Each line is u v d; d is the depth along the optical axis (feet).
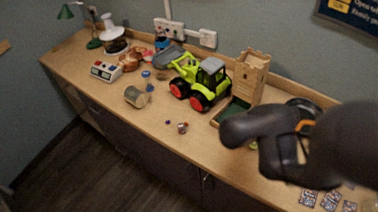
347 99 2.461
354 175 0.553
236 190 2.563
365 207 1.692
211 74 2.460
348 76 2.244
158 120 2.875
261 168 1.478
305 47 2.416
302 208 1.927
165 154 3.242
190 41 3.638
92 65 3.631
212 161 2.417
